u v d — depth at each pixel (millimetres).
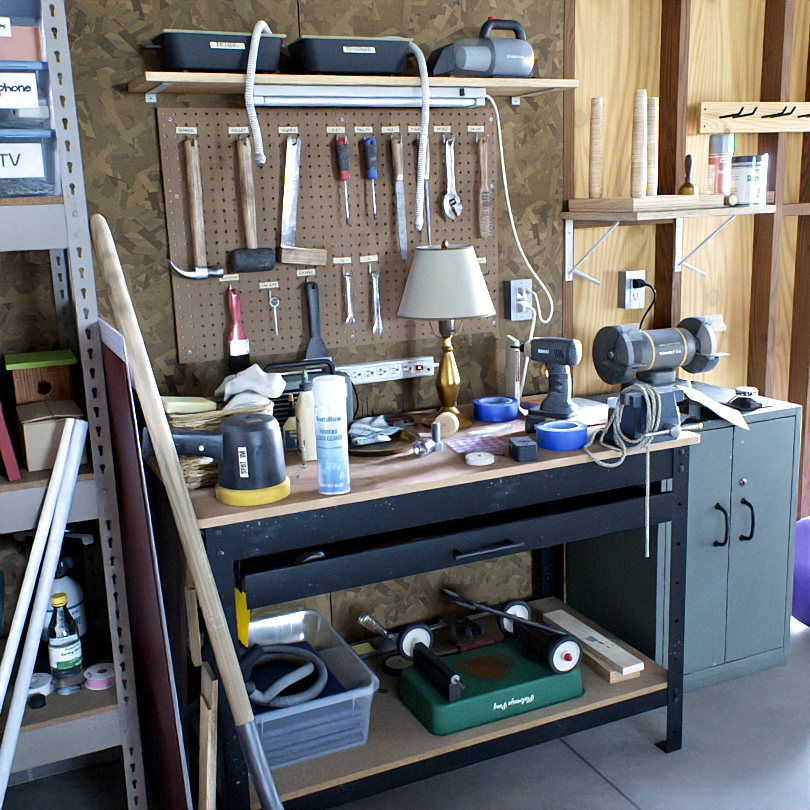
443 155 2600
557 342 2302
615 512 2239
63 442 1873
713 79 3056
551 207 2797
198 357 2423
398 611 2832
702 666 2768
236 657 1805
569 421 2296
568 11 2704
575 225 2844
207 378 2467
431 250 2357
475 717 2267
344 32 2451
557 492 2192
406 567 2032
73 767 2506
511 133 2699
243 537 1895
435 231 2631
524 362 2856
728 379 3312
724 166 2766
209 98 2343
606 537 2832
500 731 2251
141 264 2347
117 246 2317
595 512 2215
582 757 2479
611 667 2459
